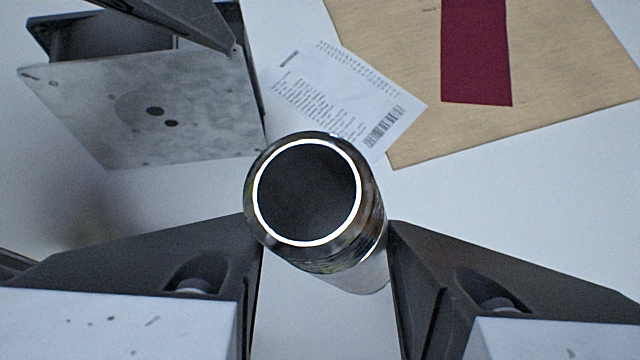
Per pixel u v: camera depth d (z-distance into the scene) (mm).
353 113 387
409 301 99
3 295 60
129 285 69
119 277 72
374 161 369
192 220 355
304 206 129
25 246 351
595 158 367
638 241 340
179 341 56
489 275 88
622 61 398
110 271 74
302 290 332
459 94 389
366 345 316
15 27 437
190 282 71
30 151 383
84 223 357
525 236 344
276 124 387
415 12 422
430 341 86
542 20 418
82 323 57
